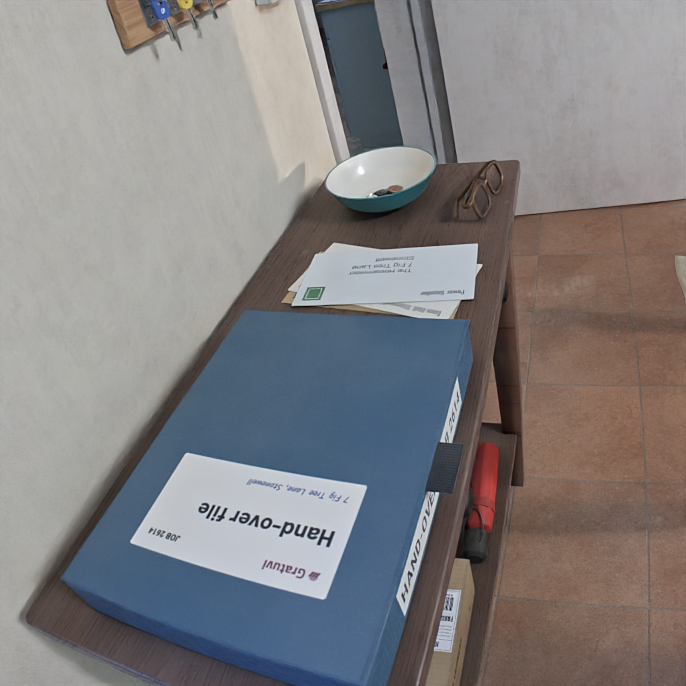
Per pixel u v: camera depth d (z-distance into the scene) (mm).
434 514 426
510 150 2118
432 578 382
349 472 421
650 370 1456
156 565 375
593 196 2151
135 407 590
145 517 414
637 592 974
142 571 371
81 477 509
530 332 1695
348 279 729
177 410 515
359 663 294
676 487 1147
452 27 1926
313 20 1015
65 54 518
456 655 731
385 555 355
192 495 427
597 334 1620
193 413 508
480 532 945
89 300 541
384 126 3076
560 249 2013
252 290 759
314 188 1032
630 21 1803
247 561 368
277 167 908
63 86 516
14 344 455
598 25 1831
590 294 1775
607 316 1673
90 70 549
